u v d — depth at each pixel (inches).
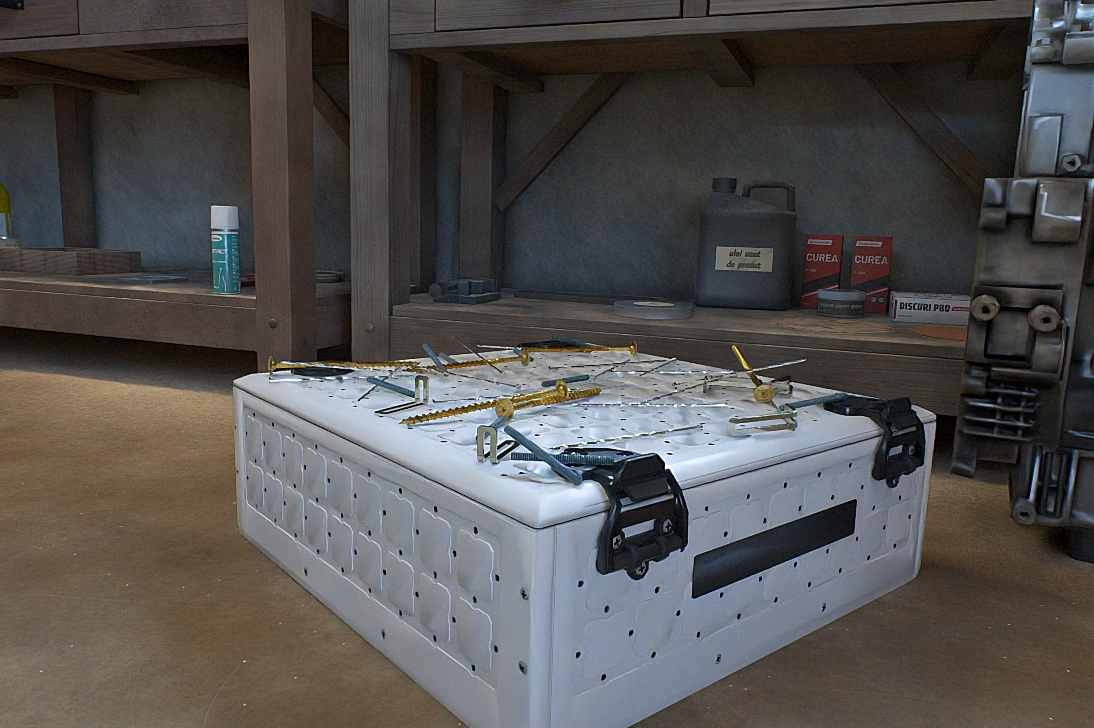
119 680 24.88
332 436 28.11
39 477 43.41
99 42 62.90
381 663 26.27
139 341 89.72
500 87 73.53
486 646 21.85
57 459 46.62
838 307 59.55
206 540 35.72
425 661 24.45
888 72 61.95
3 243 88.05
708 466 24.29
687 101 70.06
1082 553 36.27
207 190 89.22
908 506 32.36
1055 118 33.20
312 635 27.90
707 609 24.74
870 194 66.09
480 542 21.66
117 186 93.60
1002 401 35.13
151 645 26.94
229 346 62.75
